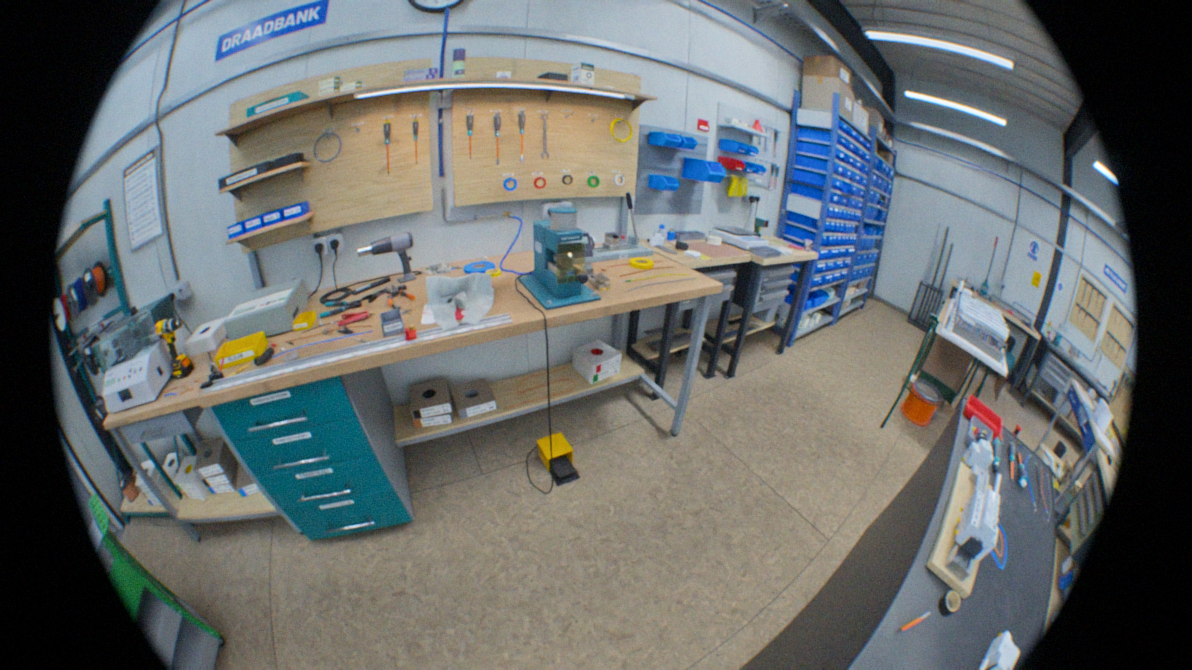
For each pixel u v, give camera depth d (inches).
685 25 56.45
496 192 56.19
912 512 20.75
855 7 61.57
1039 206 48.07
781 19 60.72
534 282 49.49
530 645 32.76
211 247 32.01
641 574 44.00
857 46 80.17
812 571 40.26
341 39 29.90
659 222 79.10
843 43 81.34
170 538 19.31
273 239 38.36
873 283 158.49
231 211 32.48
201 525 28.04
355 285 49.33
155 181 17.64
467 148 50.00
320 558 36.55
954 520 12.45
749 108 75.95
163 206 20.99
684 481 60.82
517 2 41.04
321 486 34.79
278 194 35.92
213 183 27.92
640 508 55.50
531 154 55.89
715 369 90.69
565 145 57.99
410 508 47.27
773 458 64.82
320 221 42.24
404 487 48.92
